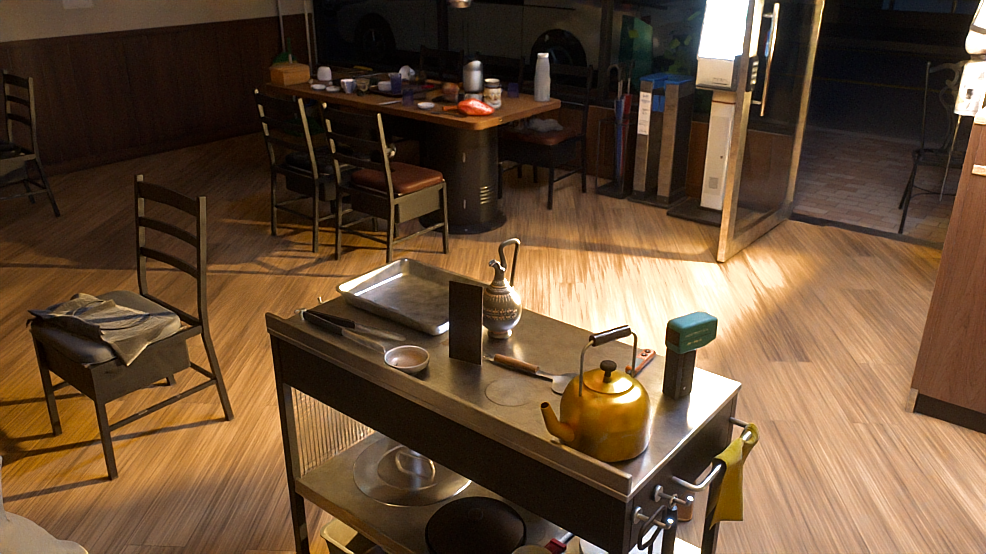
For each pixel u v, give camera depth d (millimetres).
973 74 3230
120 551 2326
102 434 2561
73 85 5768
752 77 3913
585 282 4086
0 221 4921
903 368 3293
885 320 3694
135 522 2439
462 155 4595
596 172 5379
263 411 2996
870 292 3977
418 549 1756
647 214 5053
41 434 2861
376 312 1833
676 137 5006
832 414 2982
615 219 4966
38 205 5204
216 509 2493
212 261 4337
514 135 5097
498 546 1716
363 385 1634
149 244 4568
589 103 5682
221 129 6779
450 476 1982
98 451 2768
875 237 4681
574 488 1338
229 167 6029
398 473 1994
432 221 4836
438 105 4550
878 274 4183
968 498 2545
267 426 2906
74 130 5852
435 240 4631
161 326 2622
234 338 3527
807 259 4371
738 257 4396
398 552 1740
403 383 1534
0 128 5469
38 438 2838
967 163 2622
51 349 2648
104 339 2536
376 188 4138
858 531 2405
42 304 3843
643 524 1264
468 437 1473
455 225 4763
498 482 1458
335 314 1848
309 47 7161
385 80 5288
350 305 1892
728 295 3943
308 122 7186
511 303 1693
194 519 2451
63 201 5280
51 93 5666
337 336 1749
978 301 2728
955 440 2832
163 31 6178
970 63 3243
